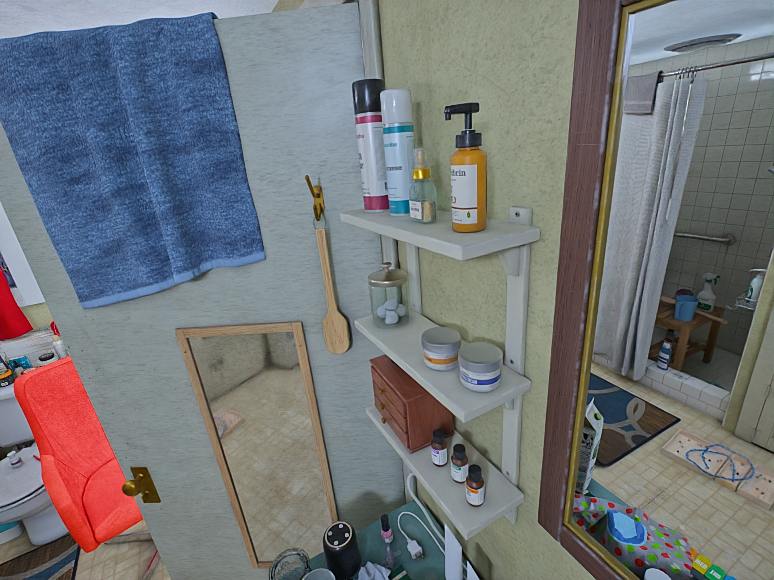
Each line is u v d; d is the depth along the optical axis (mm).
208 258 927
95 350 1049
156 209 838
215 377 1058
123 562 1811
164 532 1313
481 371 523
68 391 1615
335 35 752
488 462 708
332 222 890
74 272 950
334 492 1209
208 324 1004
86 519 1430
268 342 1009
